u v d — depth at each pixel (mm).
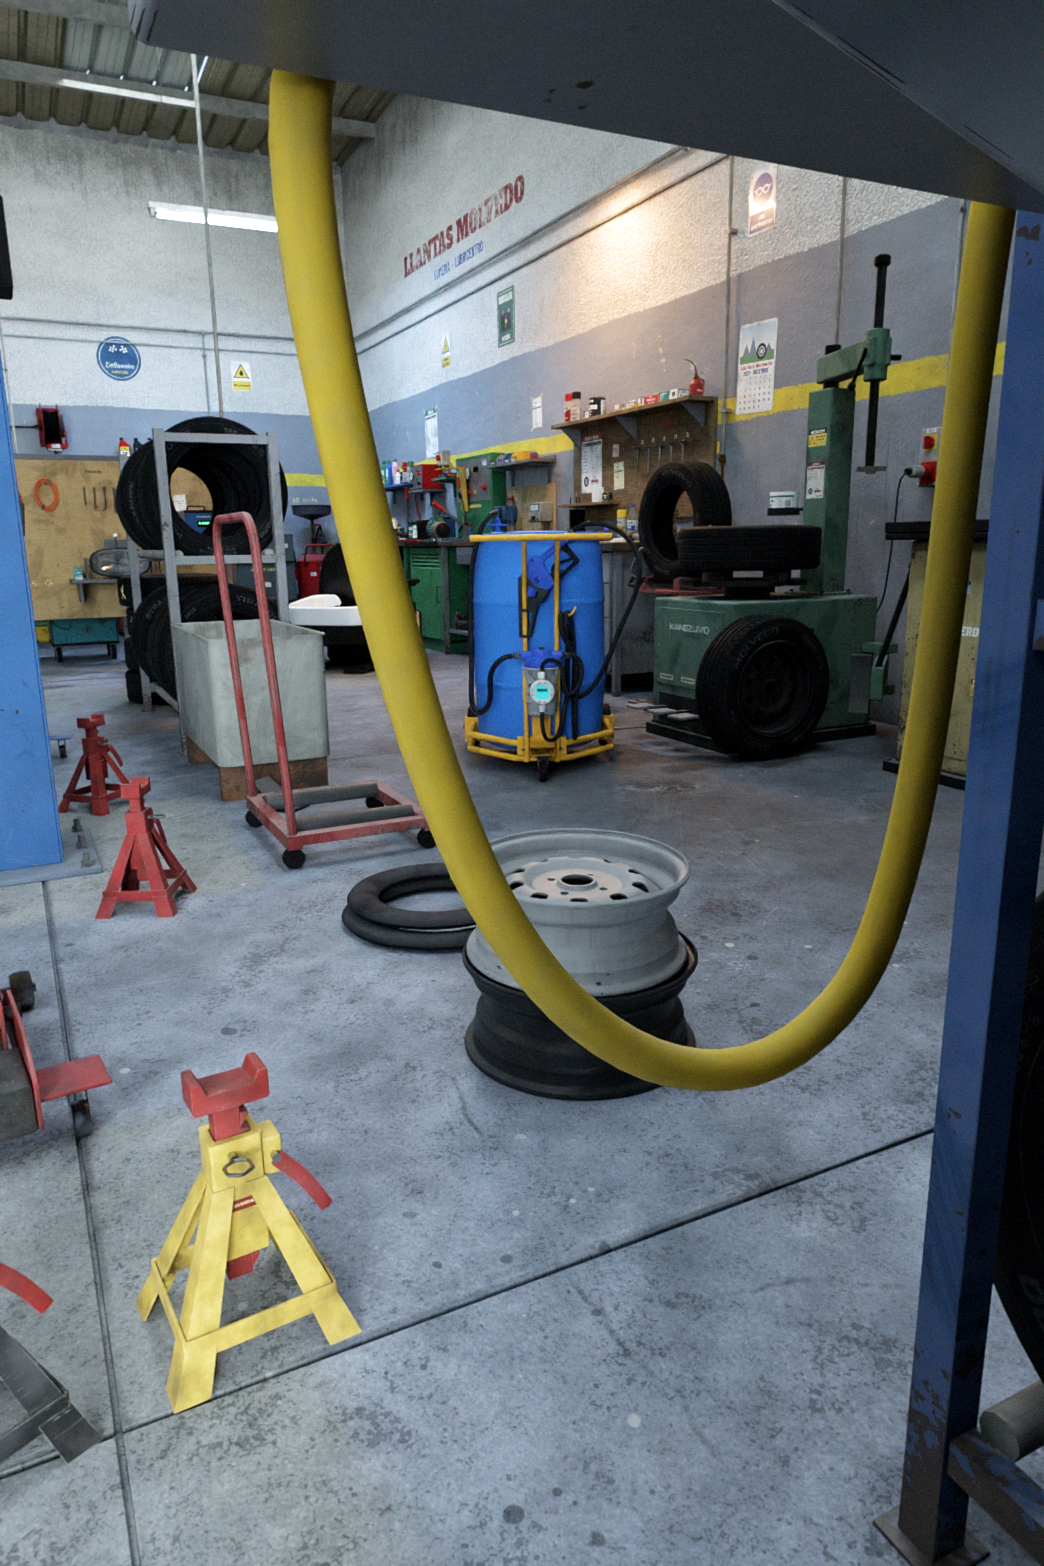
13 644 2681
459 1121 1577
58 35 8066
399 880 2547
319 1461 997
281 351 10779
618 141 6222
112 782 3876
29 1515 945
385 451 10473
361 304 10598
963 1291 820
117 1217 1363
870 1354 1117
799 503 5194
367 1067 1743
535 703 3705
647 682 6352
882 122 242
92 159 9667
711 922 2377
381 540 250
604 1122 1569
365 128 9648
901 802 356
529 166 7209
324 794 3213
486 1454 1002
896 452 4603
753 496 5501
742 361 5450
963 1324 829
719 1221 1338
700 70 214
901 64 93
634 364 6347
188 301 10283
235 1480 978
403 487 9618
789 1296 1204
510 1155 1488
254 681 3471
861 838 3018
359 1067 1744
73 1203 1394
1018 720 710
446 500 9218
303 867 2825
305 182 225
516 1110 1605
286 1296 1216
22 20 7841
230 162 10199
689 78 217
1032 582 687
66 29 7972
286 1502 955
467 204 8147
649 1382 1084
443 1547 910
